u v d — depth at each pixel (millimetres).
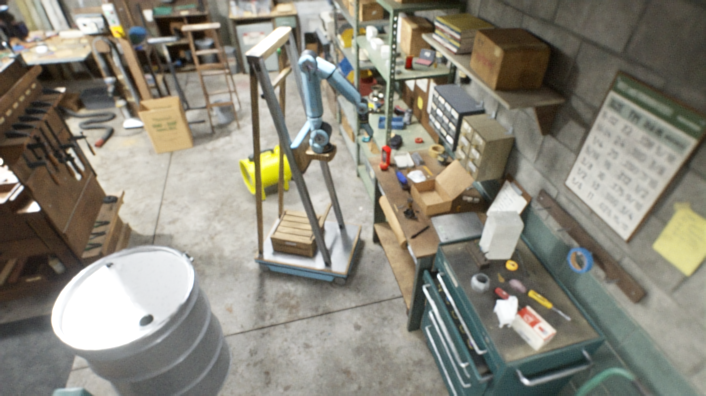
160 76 5164
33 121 2174
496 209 2173
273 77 5941
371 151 3413
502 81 1610
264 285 2929
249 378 2388
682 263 1222
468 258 1855
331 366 2448
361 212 3567
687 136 1138
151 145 4438
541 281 1751
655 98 1212
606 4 1335
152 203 3655
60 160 2459
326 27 4718
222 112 4726
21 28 4448
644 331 1420
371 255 3164
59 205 2440
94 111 5071
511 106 1536
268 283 2944
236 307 2779
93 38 4073
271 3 5674
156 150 4270
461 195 2407
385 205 2584
